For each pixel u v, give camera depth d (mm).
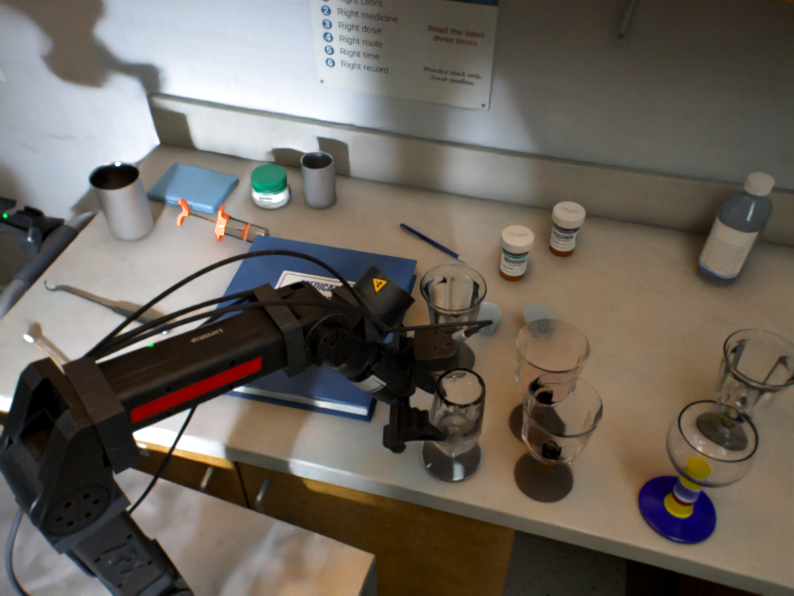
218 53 1320
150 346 649
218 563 963
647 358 1104
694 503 905
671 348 1117
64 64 1428
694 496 887
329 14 1206
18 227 1009
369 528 1103
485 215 1331
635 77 1157
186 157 1443
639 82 1161
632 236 1292
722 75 1124
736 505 943
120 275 1217
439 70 1223
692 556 896
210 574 953
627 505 939
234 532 991
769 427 1023
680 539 904
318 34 1235
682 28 1092
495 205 1350
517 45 1168
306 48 1267
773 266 1241
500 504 937
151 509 1014
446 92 1247
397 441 810
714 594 1410
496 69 1204
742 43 1087
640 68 1145
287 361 712
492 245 1275
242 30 1276
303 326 699
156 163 1428
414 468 972
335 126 1344
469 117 1276
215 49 1316
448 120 1291
